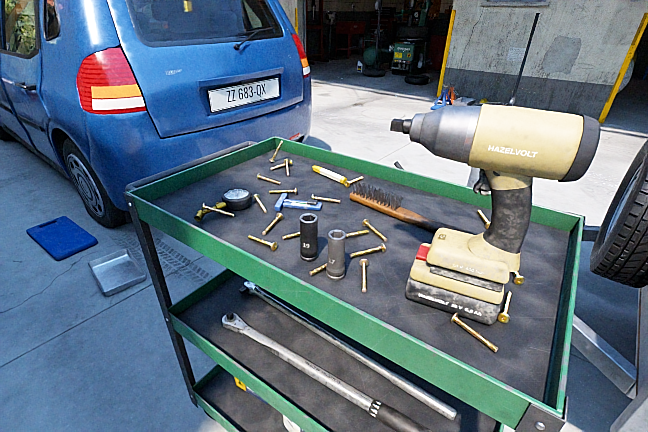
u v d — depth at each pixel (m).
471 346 0.432
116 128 1.665
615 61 4.014
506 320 0.460
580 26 4.086
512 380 0.393
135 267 1.838
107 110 1.622
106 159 1.735
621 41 3.917
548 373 0.401
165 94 1.716
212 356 0.811
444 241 0.458
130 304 1.613
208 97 1.856
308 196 0.770
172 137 1.817
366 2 10.225
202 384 1.095
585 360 1.386
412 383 0.730
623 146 3.585
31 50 2.987
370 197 0.719
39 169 2.919
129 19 1.631
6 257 1.901
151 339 1.445
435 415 0.694
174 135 1.840
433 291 0.469
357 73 7.416
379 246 0.595
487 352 0.425
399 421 0.652
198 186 0.807
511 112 0.351
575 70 4.275
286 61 2.254
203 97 1.861
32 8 6.945
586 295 1.698
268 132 2.276
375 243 0.619
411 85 6.319
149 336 1.458
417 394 0.712
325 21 8.788
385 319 0.468
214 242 0.573
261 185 0.815
